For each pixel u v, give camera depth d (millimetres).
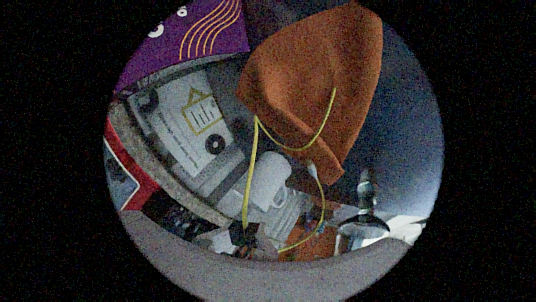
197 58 73
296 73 118
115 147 86
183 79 179
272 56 115
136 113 108
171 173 183
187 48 56
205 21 50
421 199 84
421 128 58
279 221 761
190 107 214
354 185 183
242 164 423
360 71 73
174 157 209
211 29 61
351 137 123
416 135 67
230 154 342
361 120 103
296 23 72
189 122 220
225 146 310
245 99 191
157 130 157
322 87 112
